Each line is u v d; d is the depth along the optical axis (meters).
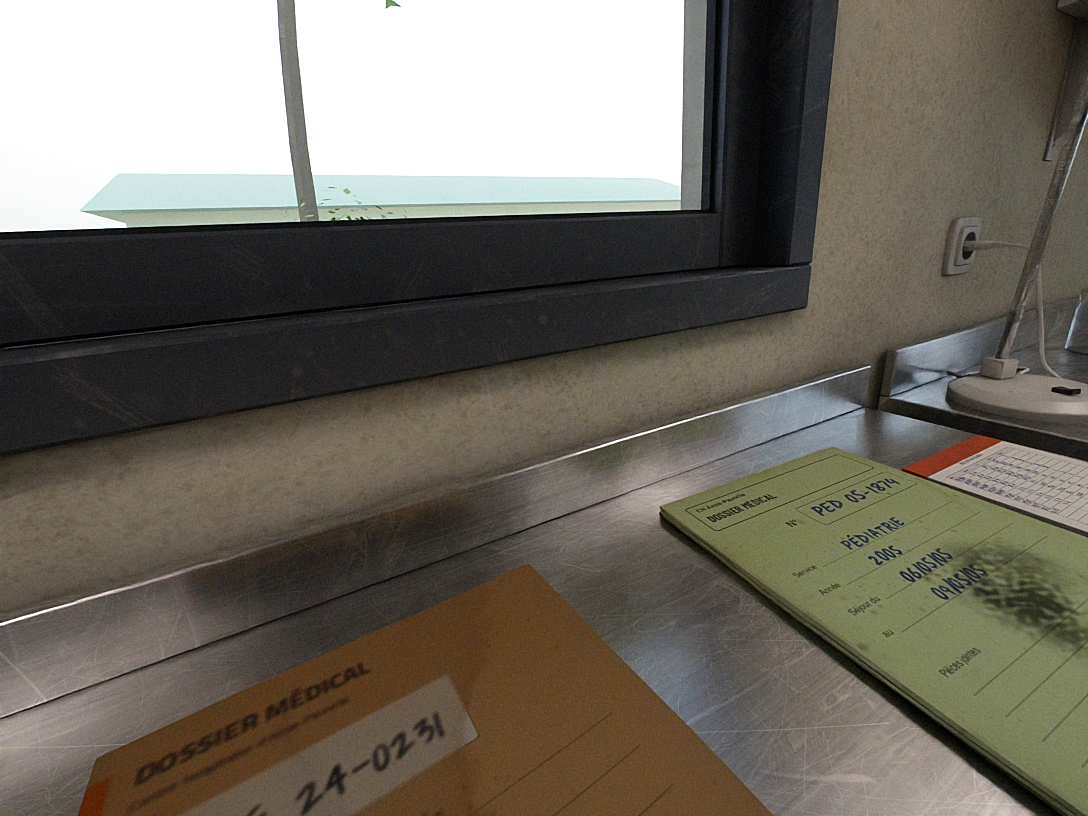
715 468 0.494
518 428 0.405
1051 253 0.878
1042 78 0.694
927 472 0.443
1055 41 0.686
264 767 0.206
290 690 0.243
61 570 0.276
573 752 0.204
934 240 0.660
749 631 0.286
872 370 0.668
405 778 0.199
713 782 0.188
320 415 0.325
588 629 0.271
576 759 0.202
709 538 0.362
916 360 0.676
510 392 0.393
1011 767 0.198
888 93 0.531
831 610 0.285
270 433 0.312
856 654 0.257
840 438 0.544
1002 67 0.633
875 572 0.314
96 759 0.215
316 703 0.235
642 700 0.224
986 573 0.306
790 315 0.546
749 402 0.513
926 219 0.636
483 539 0.388
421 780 0.198
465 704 0.230
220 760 0.210
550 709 0.225
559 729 0.215
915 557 0.325
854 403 0.620
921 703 0.228
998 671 0.238
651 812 0.180
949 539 0.341
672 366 0.475
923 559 0.323
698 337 0.483
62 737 0.248
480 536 0.386
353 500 0.351
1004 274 0.801
